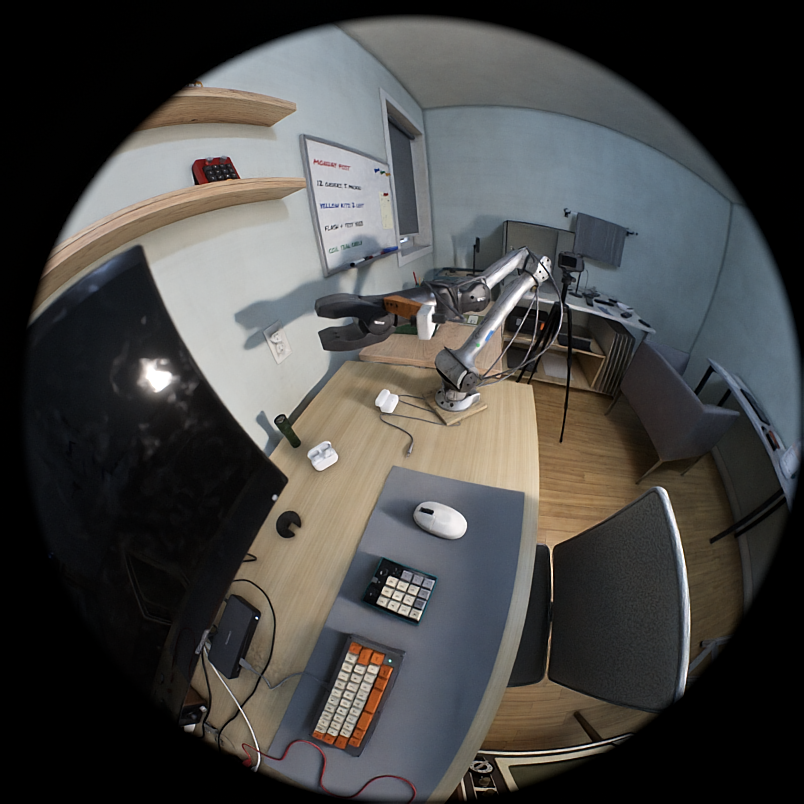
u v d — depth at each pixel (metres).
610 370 1.421
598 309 1.180
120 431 0.077
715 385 0.912
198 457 0.152
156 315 0.096
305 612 0.282
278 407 0.628
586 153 0.688
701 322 1.019
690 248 0.676
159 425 0.113
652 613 0.124
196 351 0.342
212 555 0.152
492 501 0.424
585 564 0.354
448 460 0.509
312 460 0.496
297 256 0.546
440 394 0.625
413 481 0.476
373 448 0.550
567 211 1.119
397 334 0.974
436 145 1.089
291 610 0.281
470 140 0.983
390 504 0.441
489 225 1.540
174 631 0.071
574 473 1.168
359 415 0.634
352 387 0.728
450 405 0.605
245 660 0.180
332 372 0.873
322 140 0.376
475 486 0.453
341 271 0.770
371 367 0.801
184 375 0.133
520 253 0.407
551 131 0.670
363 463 0.520
